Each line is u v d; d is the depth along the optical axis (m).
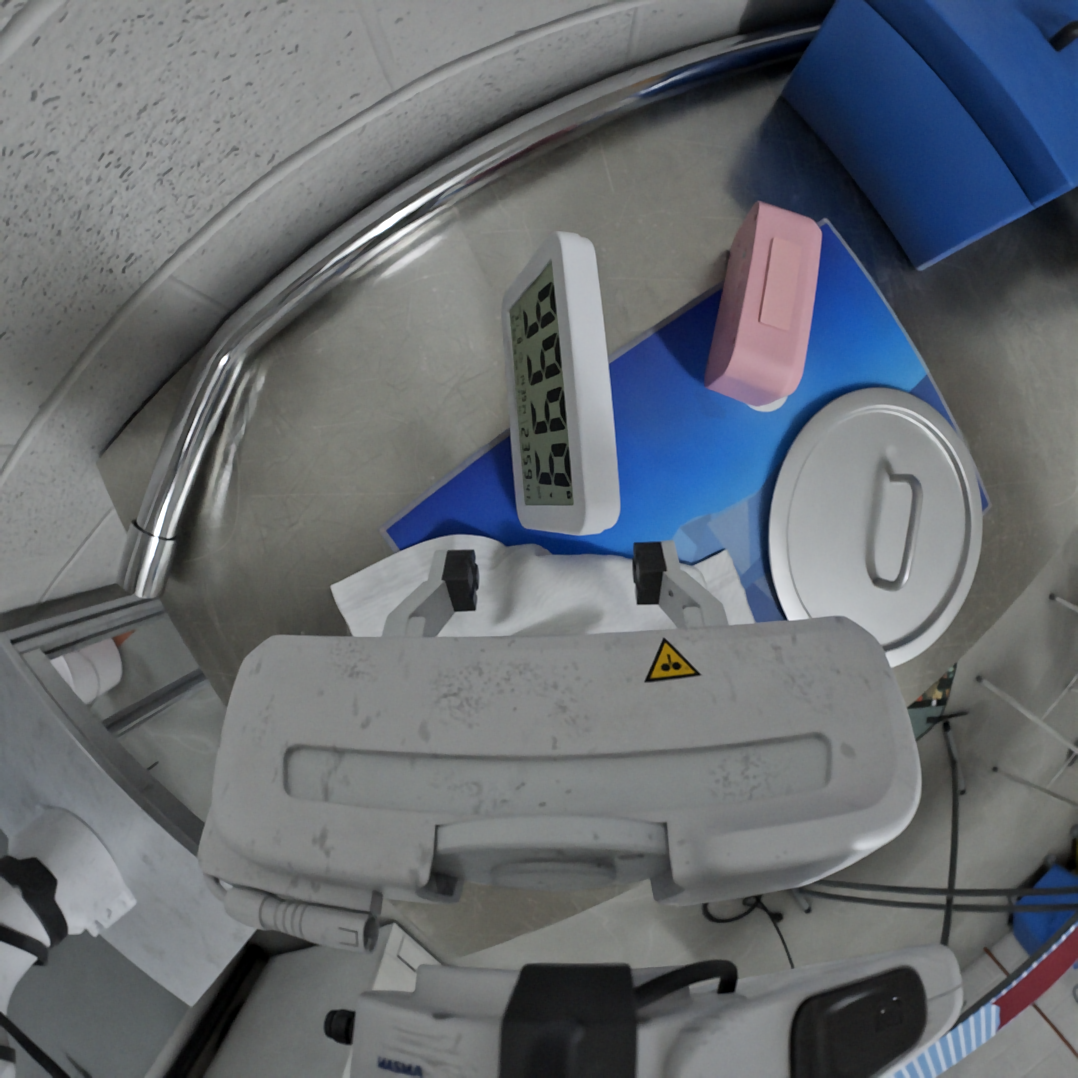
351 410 0.357
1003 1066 0.775
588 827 0.094
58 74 0.091
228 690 0.381
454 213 0.341
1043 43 0.127
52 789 0.404
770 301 0.268
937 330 0.338
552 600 0.323
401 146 0.298
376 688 0.136
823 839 0.086
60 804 0.406
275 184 0.261
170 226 0.230
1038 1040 0.750
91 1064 0.499
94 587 0.607
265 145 0.223
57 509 0.383
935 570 0.353
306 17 0.152
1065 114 0.136
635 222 0.339
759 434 0.349
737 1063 0.050
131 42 0.104
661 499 0.355
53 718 0.393
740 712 0.122
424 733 0.126
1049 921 1.059
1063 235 0.316
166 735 1.353
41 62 0.079
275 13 0.139
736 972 0.081
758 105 0.323
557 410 0.269
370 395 0.356
